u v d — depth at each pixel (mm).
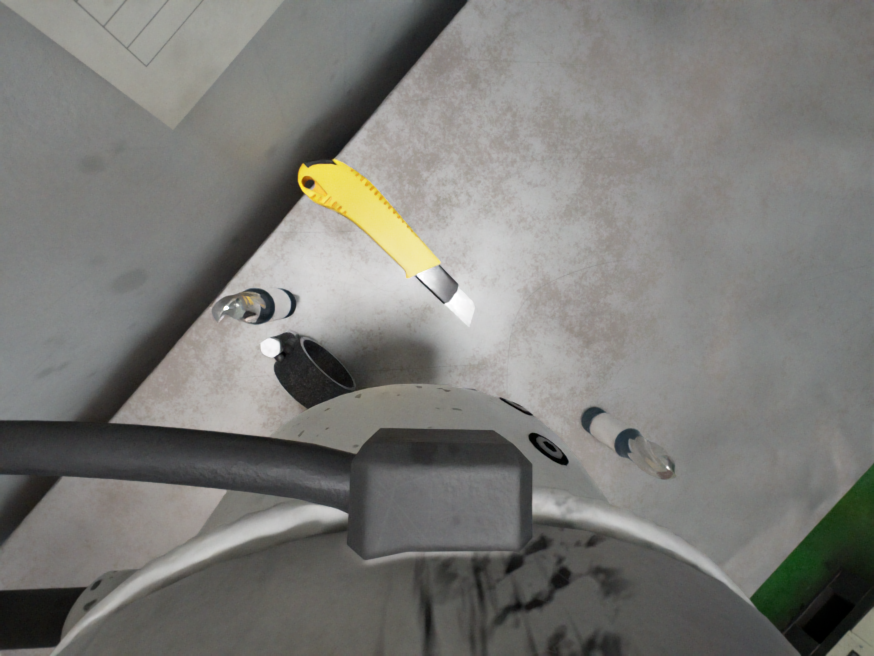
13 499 318
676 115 315
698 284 337
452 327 316
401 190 297
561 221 315
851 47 325
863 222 348
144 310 271
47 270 175
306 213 291
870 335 365
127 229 198
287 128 255
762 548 382
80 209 166
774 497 376
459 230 306
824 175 338
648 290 332
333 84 263
